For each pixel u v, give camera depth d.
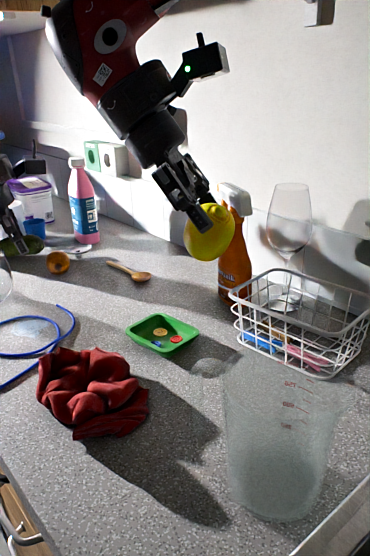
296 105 0.803
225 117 0.941
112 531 0.456
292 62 0.783
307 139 0.807
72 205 1.188
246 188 0.957
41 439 0.574
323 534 0.440
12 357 0.743
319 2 0.705
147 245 1.189
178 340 0.759
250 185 0.945
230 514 0.468
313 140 0.798
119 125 0.596
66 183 1.598
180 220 1.147
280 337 0.749
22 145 1.840
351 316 0.820
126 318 0.845
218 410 0.610
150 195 1.217
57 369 0.667
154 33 1.030
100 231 1.307
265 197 0.924
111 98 0.580
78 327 0.822
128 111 0.582
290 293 0.911
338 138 0.760
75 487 0.506
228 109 0.928
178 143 0.606
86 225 1.181
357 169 0.751
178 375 0.683
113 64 0.568
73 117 1.441
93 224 1.189
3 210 1.038
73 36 0.556
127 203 1.321
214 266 1.048
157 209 1.211
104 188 1.399
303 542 0.435
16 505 0.895
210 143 0.999
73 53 0.563
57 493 0.499
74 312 0.874
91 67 0.569
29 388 0.668
